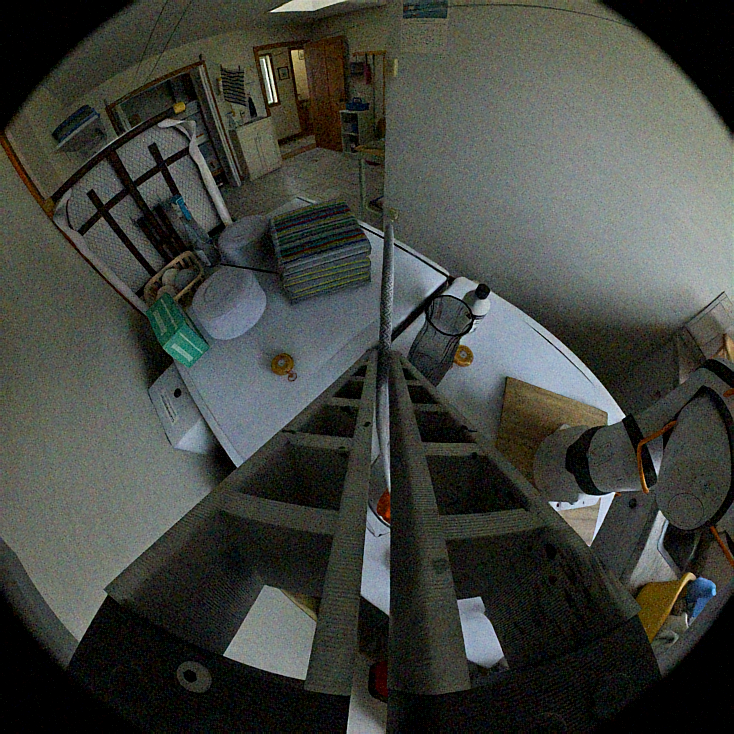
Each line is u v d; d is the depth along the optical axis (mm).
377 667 231
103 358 382
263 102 2077
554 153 642
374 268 624
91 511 148
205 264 647
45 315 209
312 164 2959
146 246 535
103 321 458
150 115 1420
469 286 589
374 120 2410
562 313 1226
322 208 555
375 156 1427
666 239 452
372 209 1944
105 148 210
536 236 1043
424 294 587
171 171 435
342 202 565
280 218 548
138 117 1237
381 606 311
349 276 571
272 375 506
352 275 571
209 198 603
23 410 107
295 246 492
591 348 1179
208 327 503
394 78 779
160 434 448
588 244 828
